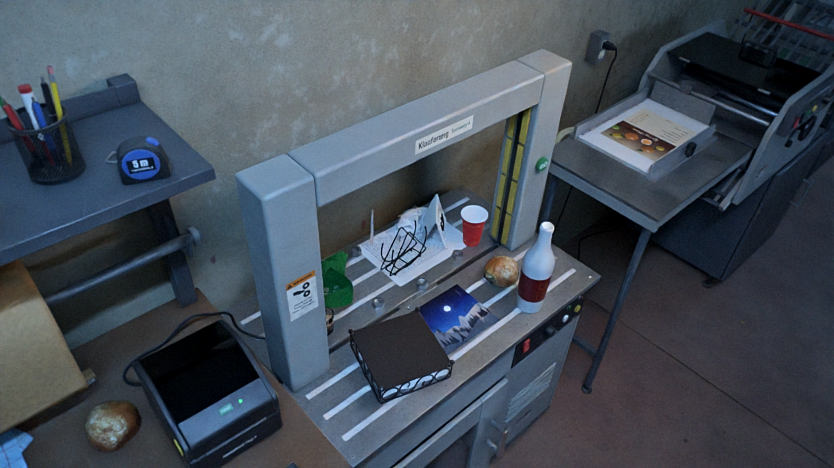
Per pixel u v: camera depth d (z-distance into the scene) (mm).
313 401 1433
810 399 2469
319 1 1376
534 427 2315
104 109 1114
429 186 2041
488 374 1640
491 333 1612
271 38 1342
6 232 865
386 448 1435
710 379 2520
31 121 950
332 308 1650
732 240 2680
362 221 1894
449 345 1574
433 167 2001
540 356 1864
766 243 3184
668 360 2583
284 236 1145
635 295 2859
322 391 1455
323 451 1233
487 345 1581
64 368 1133
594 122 2128
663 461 2236
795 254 3130
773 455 2275
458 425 1634
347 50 1504
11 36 1008
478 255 1842
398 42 1606
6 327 1029
